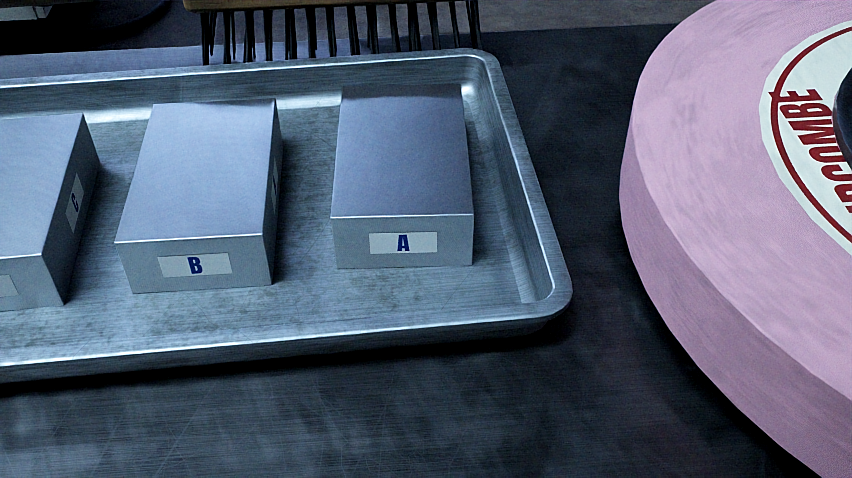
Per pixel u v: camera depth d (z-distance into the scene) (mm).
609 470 301
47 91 449
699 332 306
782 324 275
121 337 344
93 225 395
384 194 362
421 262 370
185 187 367
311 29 465
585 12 2285
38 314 354
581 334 347
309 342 318
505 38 523
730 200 321
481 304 355
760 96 372
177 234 345
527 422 316
